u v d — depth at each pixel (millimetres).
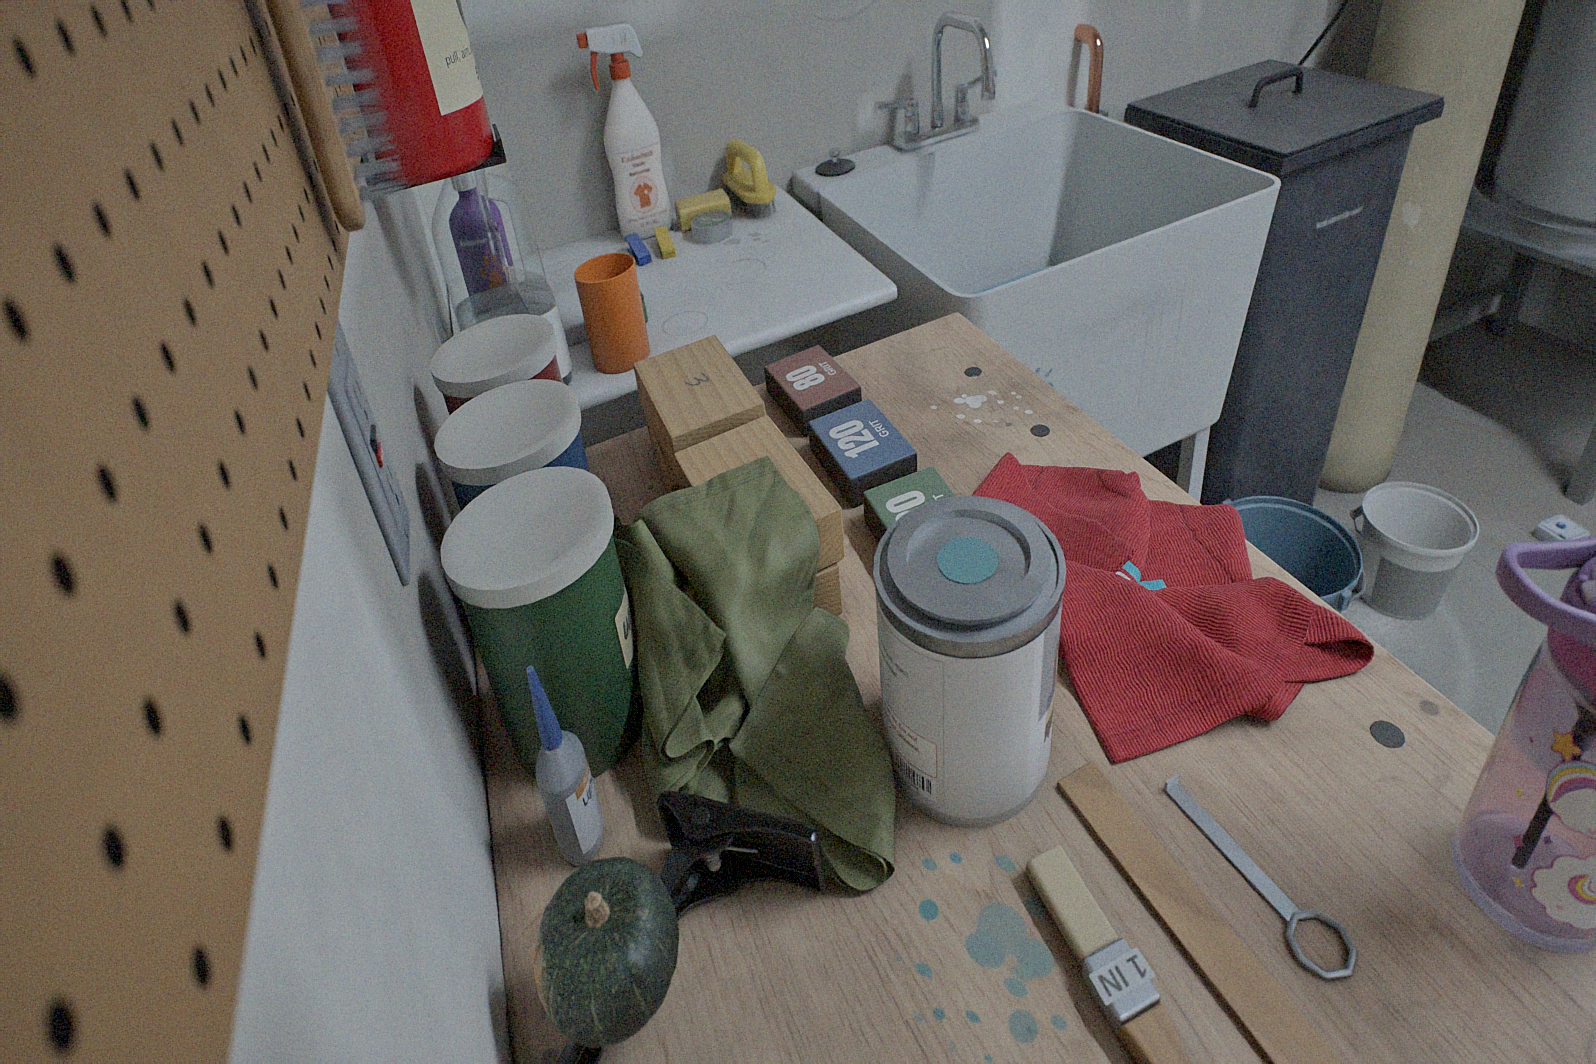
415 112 723
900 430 818
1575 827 378
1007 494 705
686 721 546
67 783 120
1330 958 422
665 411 734
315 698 291
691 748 529
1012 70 1650
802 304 1155
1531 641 1745
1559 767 375
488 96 1309
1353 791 486
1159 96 1749
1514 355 2494
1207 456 1797
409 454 615
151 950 129
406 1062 287
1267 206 1222
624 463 837
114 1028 117
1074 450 759
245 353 244
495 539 512
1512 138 2043
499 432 607
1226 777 502
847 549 699
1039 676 457
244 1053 190
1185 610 576
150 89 223
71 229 162
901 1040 419
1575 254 1917
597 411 1594
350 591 367
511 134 1343
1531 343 2528
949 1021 423
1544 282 2537
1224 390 1379
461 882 432
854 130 1571
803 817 513
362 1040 255
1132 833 479
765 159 1525
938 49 1499
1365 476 2112
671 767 531
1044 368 1185
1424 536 1880
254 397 242
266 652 203
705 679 534
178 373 194
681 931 475
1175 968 428
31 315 141
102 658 136
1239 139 1510
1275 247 1545
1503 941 417
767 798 521
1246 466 1786
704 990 449
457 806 468
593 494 532
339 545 369
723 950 464
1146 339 1244
